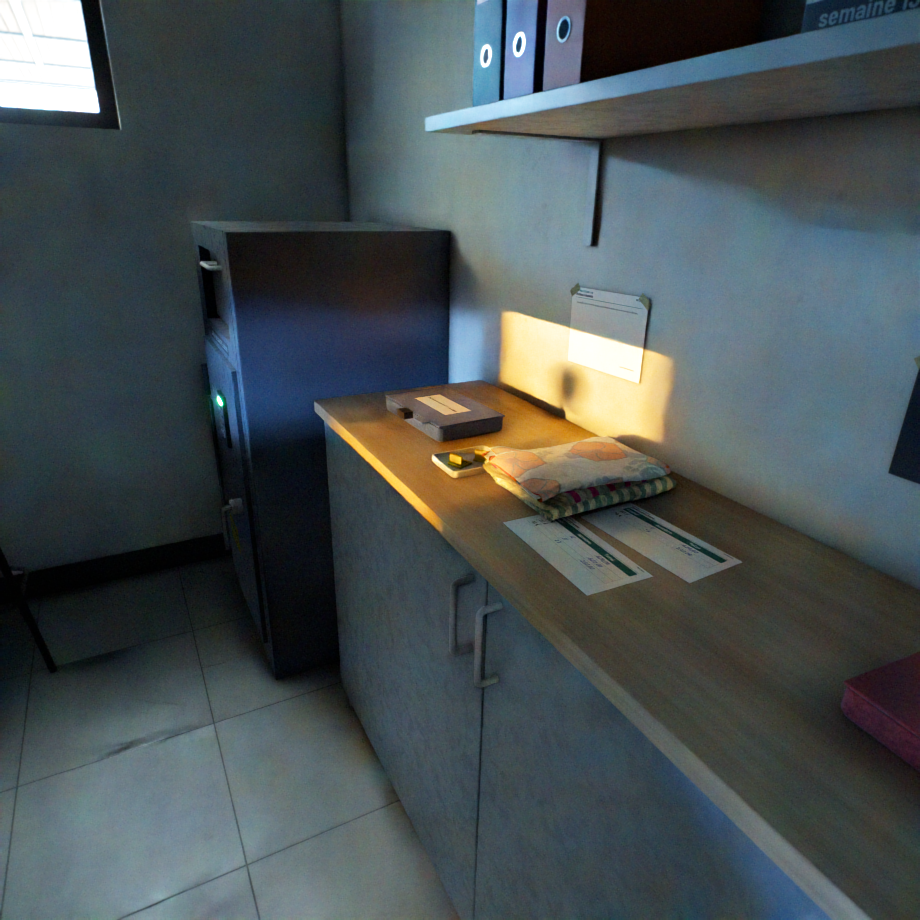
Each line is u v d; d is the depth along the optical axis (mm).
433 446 1191
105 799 1514
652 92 643
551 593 752
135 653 1996
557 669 744
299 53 2073
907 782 514
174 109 1969
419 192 1792
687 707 586
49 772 1581
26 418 2067
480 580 886
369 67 1953
